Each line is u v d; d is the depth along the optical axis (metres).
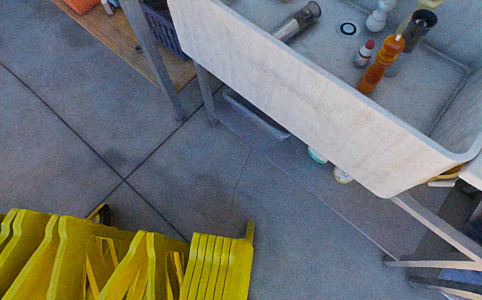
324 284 1.207
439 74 0.907
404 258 1.077
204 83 1.141
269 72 0.688
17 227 0.621
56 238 0.643
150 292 0.569
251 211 1.319
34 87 1.576
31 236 0.658
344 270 1.227
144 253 0.676
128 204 1.336
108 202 1.340
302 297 1.190
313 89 0.620
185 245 0.942
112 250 0.841
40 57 1.651
